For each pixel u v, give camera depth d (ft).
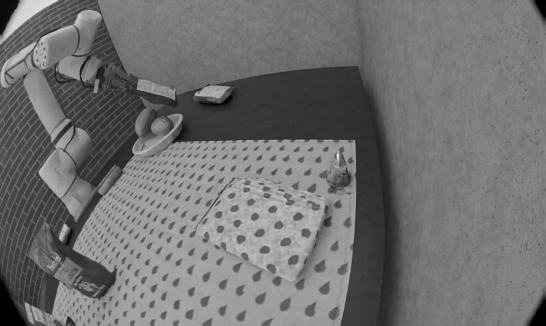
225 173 1.497
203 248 1.034
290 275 0.729
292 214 0.968
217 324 0.672
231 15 3.152
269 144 1.631
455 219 0.403
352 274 0.745
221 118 2.283
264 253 0.830
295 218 0.946
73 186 1.564
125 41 3.980
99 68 1.311
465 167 0.379
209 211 1.149
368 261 0.766
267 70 3.975
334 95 2.022
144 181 1.736
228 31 3.450
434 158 0.617
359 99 1.845
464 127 0.380
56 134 1.358
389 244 1.185
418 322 0.396
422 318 0.384
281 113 1.985
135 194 1.611
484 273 0.183
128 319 0.654
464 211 0.358
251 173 1.423
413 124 0.879
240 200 1.123
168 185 1.573
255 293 0.782
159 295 0.811
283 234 0.895
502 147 0.203
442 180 0.535
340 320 0.594
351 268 0.768
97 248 1.148
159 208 1.379
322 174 1.247
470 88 0.317
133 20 3.395
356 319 0.577
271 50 3.592
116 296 0.782
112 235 1.247
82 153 1.853
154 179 1.708
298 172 1.315
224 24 3.336
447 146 0.502
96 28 0.943
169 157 1.940
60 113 1.414
